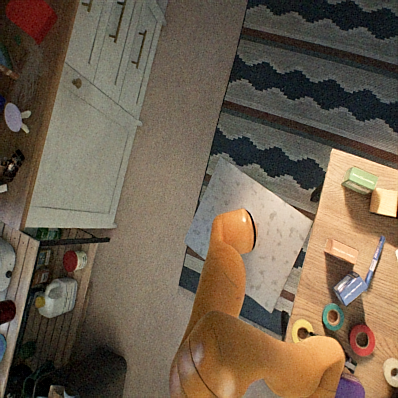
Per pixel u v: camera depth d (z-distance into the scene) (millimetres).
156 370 1823
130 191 1931
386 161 1559
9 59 1178
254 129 1744
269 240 1053
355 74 1620
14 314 1351
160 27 1832
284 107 1707
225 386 352
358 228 903
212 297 519
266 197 1063
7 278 1349
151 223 1882
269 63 1742
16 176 1178
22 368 1845
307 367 500
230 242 760
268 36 1752
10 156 1190
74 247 1853
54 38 1166
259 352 402
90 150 1494
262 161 1723
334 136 1631
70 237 1864
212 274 547
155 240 1869
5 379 1358
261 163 1724
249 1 1792
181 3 1910
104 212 1745
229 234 758
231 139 1775
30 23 1139
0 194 1193
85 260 1810
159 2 1754
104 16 1350
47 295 1645
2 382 1361
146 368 1840
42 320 1885
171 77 1900
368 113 1594
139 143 1932
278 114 1714
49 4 1182
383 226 886
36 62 1182
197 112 1844
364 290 804
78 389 1414
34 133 1166
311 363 514
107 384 1618
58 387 1473
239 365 359
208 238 1109
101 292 1945
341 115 1628
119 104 1620
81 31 1253
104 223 1758
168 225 1853
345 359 760
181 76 1883
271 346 439
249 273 1065
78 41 1250
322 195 935
